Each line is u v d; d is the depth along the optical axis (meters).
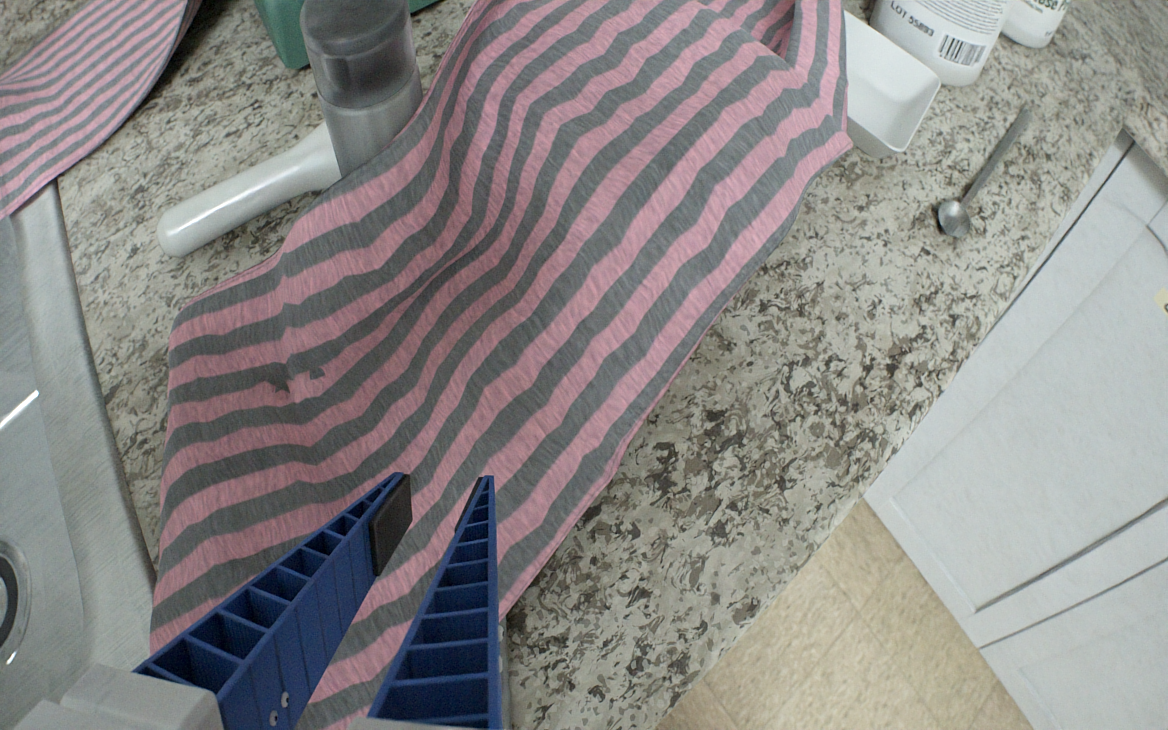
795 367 0.296
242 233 0.316
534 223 0.255
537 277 0.246
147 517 0.250
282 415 0.259
